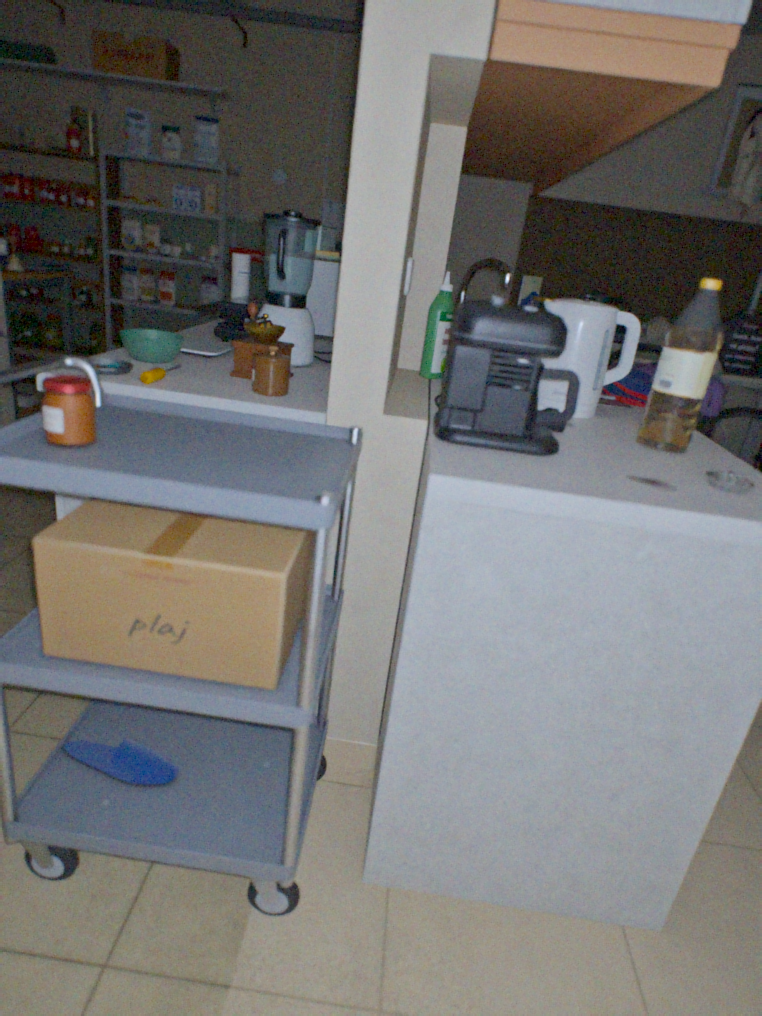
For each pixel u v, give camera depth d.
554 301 1.427
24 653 1.066
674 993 1.180
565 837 1.214
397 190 1.104
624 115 1.458
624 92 1.282
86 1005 1.043
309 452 1.133
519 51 1.008
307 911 1.233
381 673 1.481
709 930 1.305
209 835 1.188
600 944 1.247
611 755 1.134
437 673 1.099
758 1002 1.185
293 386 1.480
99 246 4.683
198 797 1.263
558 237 4.926
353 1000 1.099
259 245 4.927
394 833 1.245
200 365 1.567
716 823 1.570
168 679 1.050
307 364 1.719
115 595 1.009
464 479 0.944
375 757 1.585
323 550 0.889
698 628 1.027
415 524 1.230
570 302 1.385
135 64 4.282
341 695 1.513
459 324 1.050
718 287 1.155
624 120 1.457
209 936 1.167
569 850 1.225
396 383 1.568
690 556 0.982
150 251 4.839
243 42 4.442
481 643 1.069
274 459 1.073
